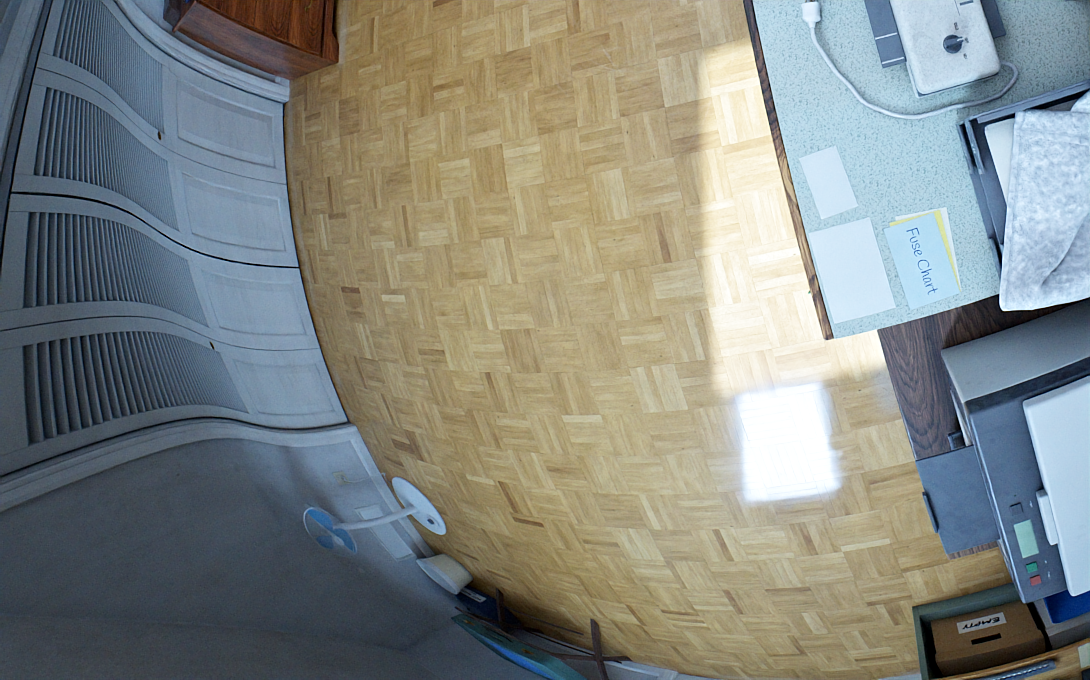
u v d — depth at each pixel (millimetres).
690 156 1486
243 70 1200
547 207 1422
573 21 1609
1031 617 833
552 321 1309
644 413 1233
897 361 788
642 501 1124
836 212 738
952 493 566
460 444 1112
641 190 1450
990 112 658
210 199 764
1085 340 644
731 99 1540
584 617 841
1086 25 828
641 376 1272
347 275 1274
